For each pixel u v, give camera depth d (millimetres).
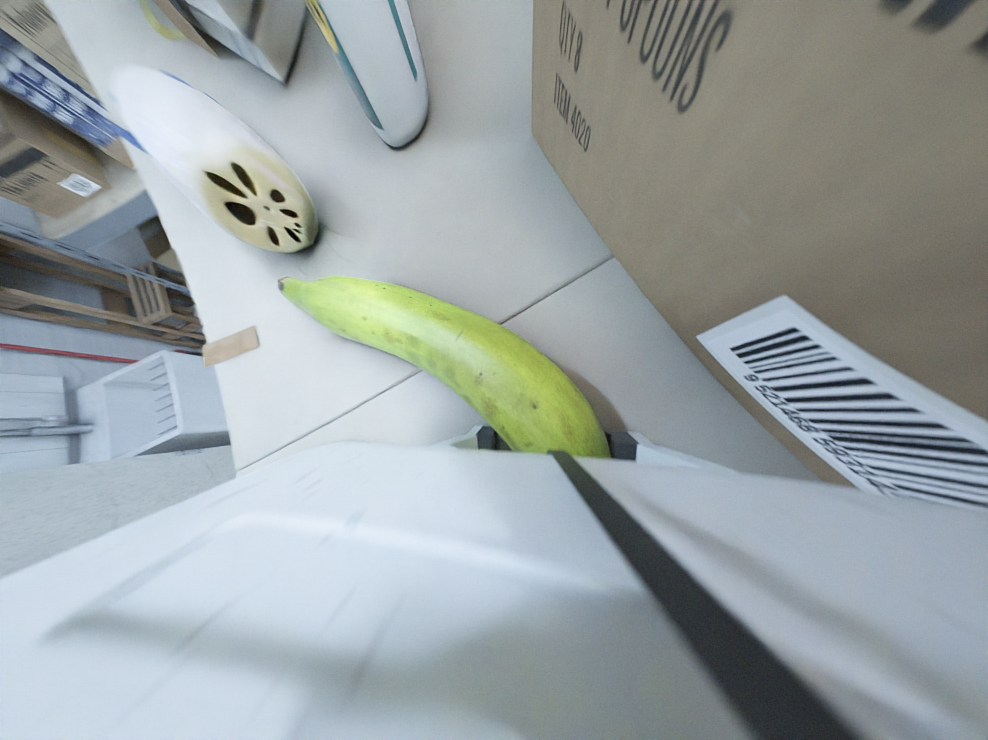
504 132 162
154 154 146
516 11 169
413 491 52
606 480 52
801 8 60
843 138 59
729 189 75
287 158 220
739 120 69
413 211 177
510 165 158
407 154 184
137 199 1005
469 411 142
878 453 80
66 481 907
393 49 151
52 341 1346
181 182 146
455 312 109
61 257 1380
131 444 1228
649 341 120
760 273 77
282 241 179
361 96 164
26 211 1293
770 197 69
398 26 150
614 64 93
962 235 55
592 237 136
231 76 244
